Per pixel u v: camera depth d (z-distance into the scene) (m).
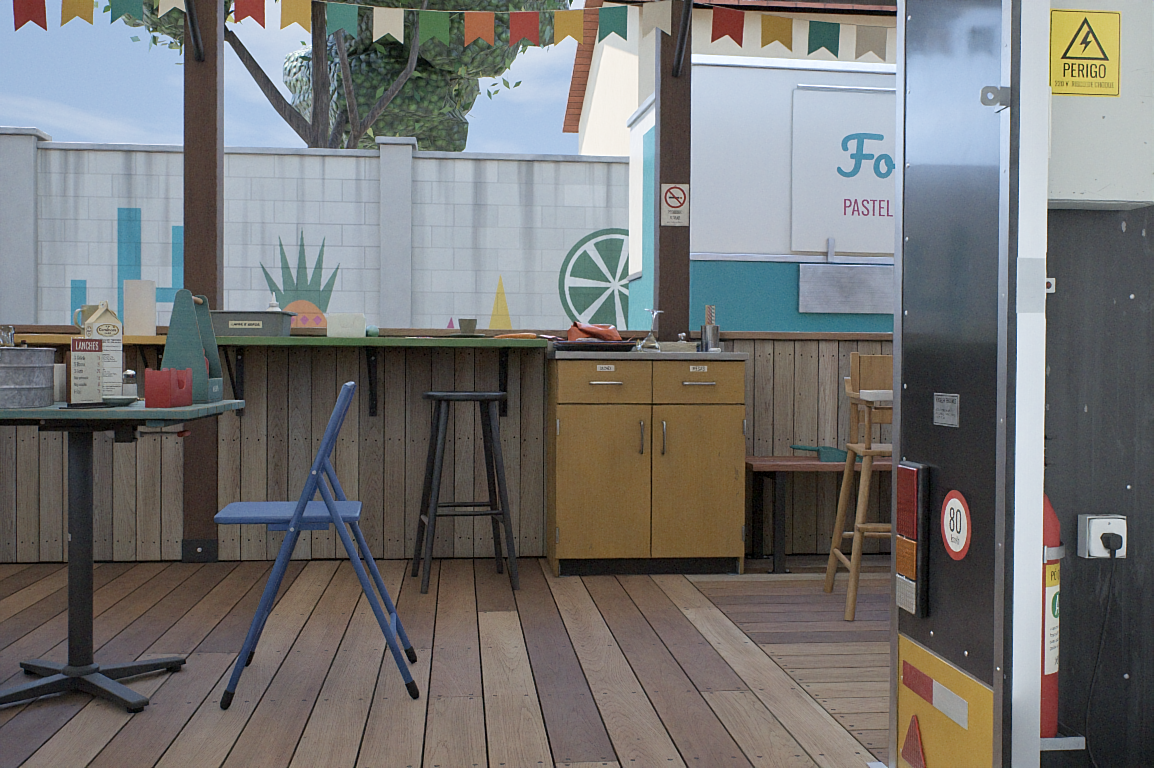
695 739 2.601
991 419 1.964
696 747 2.546
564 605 4.033
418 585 4.375
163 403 2.730
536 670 3.177
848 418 5.127
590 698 2.915
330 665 3.230
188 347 3.007
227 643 3.457
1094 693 2.407
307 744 2.549
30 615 3.818
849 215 7.162
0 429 4.760
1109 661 2.409
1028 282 1.874
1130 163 2.268
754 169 7.088
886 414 4.179
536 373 4.982
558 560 4.567
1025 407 1.877
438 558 4.965
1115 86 2.261
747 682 3.069
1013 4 1.889
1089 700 2.360
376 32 4.853
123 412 2.615
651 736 2.620
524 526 4.988
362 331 4.746
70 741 2.560
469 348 4.952
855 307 7.173
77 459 2.914
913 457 2.299
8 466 4.766
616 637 3.565
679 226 5.023
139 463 4.819
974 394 2.029
